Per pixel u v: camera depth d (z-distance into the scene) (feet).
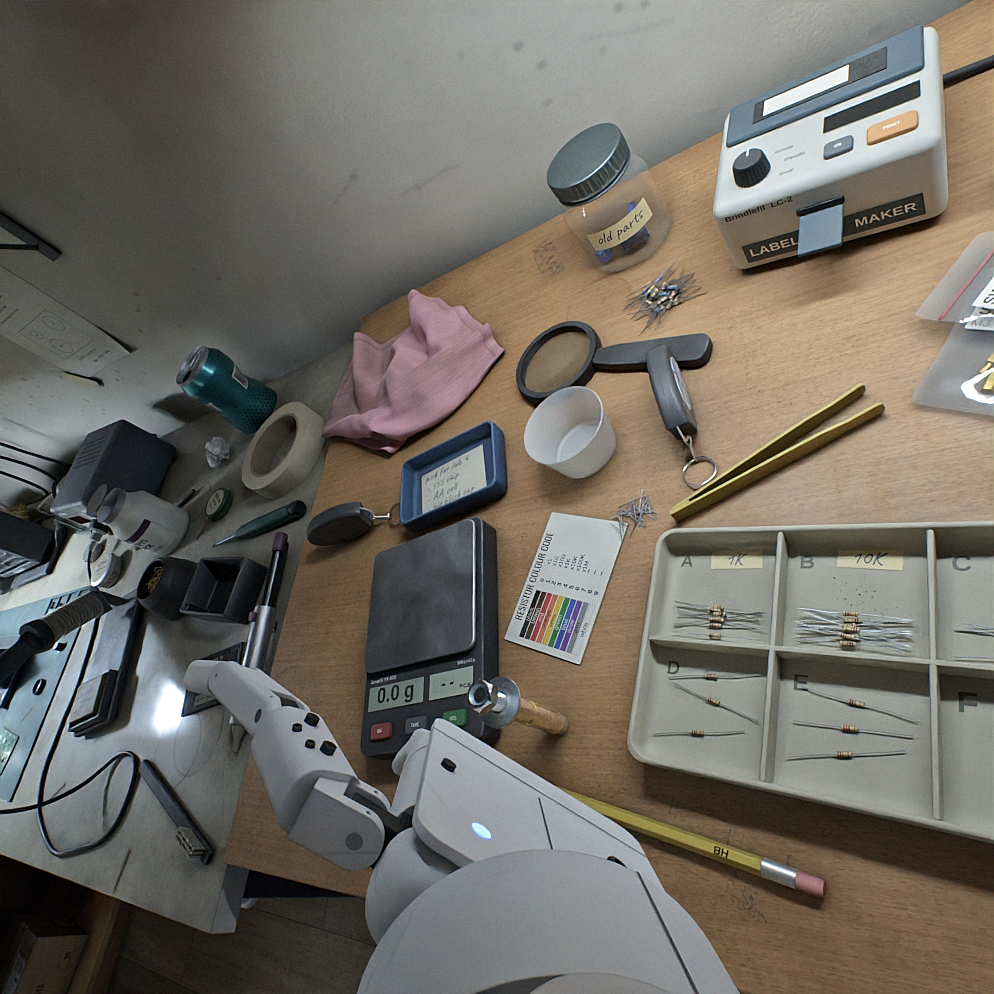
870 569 0.942
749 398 1.207
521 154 1.774
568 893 0.332
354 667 1.551
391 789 1.322
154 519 2.507
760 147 1.211
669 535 1.120
